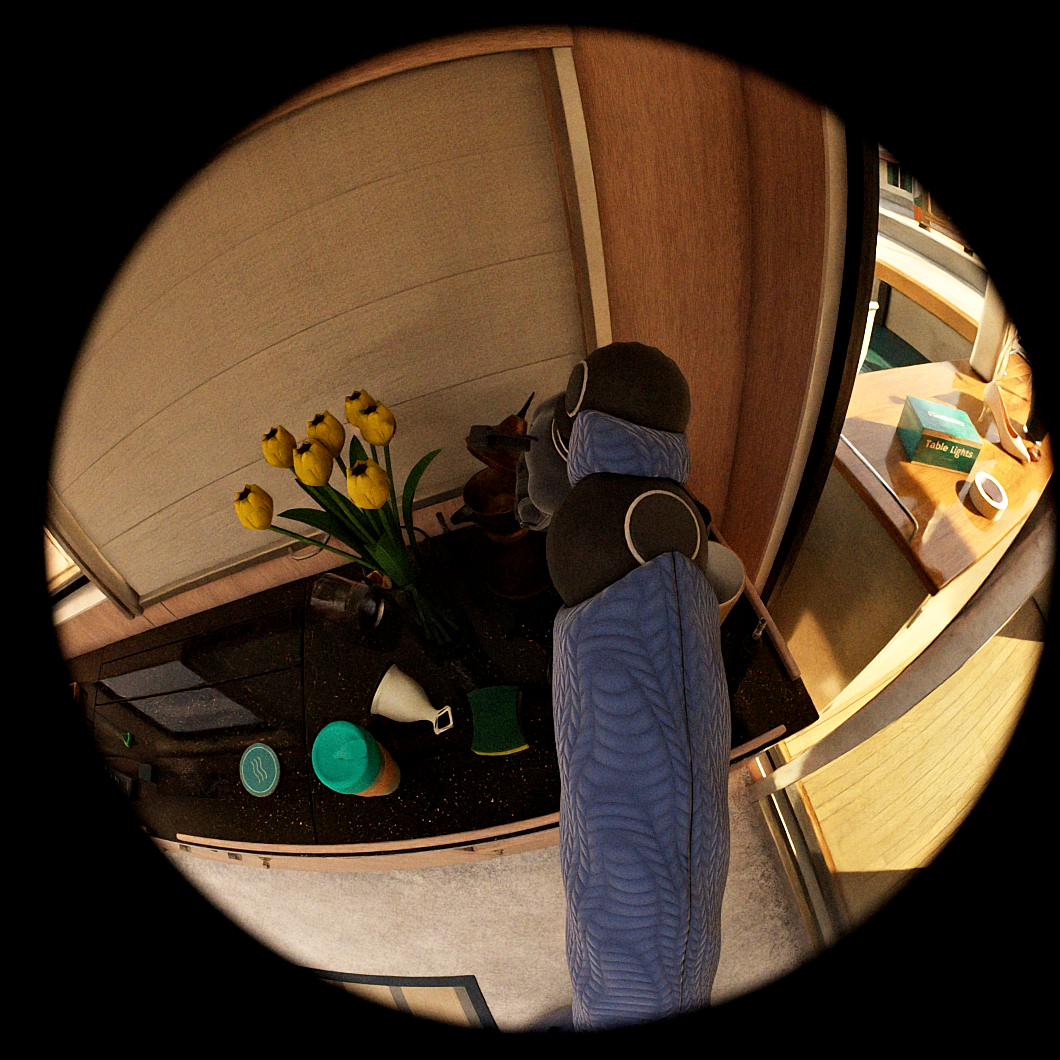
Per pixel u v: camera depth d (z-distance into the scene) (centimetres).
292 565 76.3
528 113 34.8
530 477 40.3
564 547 23.3
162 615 74.1
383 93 28.1
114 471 46.9
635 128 39.0
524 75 30.4
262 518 35.3
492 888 104.6
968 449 66.1
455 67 27.8
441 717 58.9
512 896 102.4
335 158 32.8
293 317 45.4
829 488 86.8
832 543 90.6
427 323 52.1
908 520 67.0
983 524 62.1
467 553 77.1
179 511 57.3
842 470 79.0
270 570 75.5
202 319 39.9
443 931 94.1
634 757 18.3
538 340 58.1
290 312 44.8
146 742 55.8
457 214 42.9
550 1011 71.4
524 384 62.3
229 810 48.7
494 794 51.1
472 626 67.9
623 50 29.2
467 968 84.3
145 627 74.7
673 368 25.8
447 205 41.7
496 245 47.1
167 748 55.5
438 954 87.9
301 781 53.0
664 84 33.7
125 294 31.1
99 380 36.4
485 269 48.9
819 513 93.1
